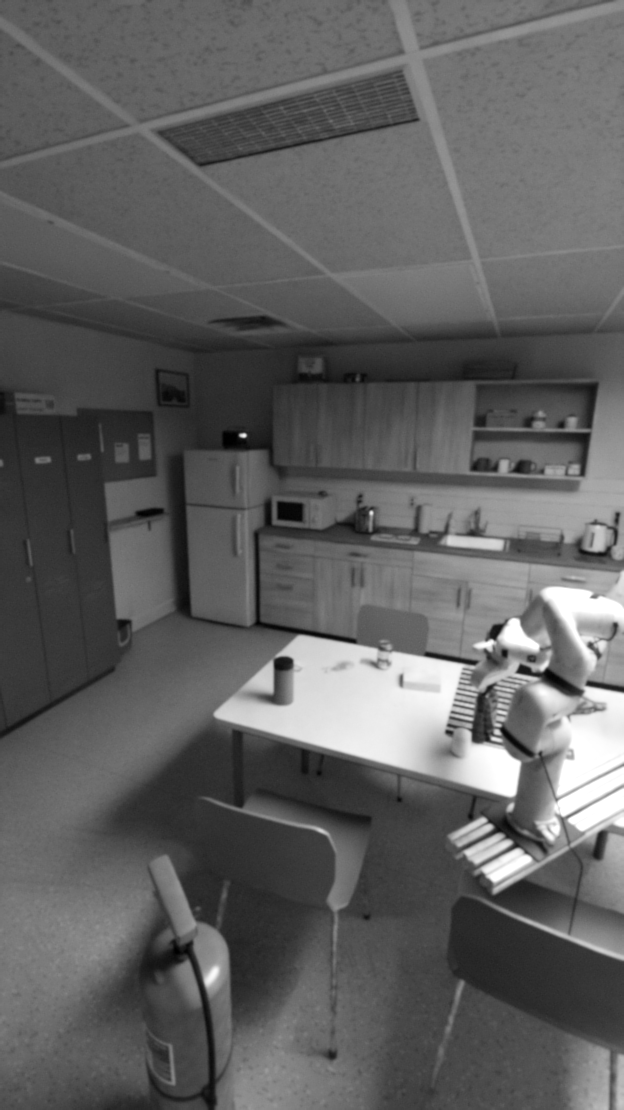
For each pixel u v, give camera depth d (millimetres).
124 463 4049
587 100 994
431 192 1406
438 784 1523
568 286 2322
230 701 1915
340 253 1923
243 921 1836
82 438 3099
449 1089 1371
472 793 1486
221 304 2781
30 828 2240
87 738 2887
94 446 3193
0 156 1237
